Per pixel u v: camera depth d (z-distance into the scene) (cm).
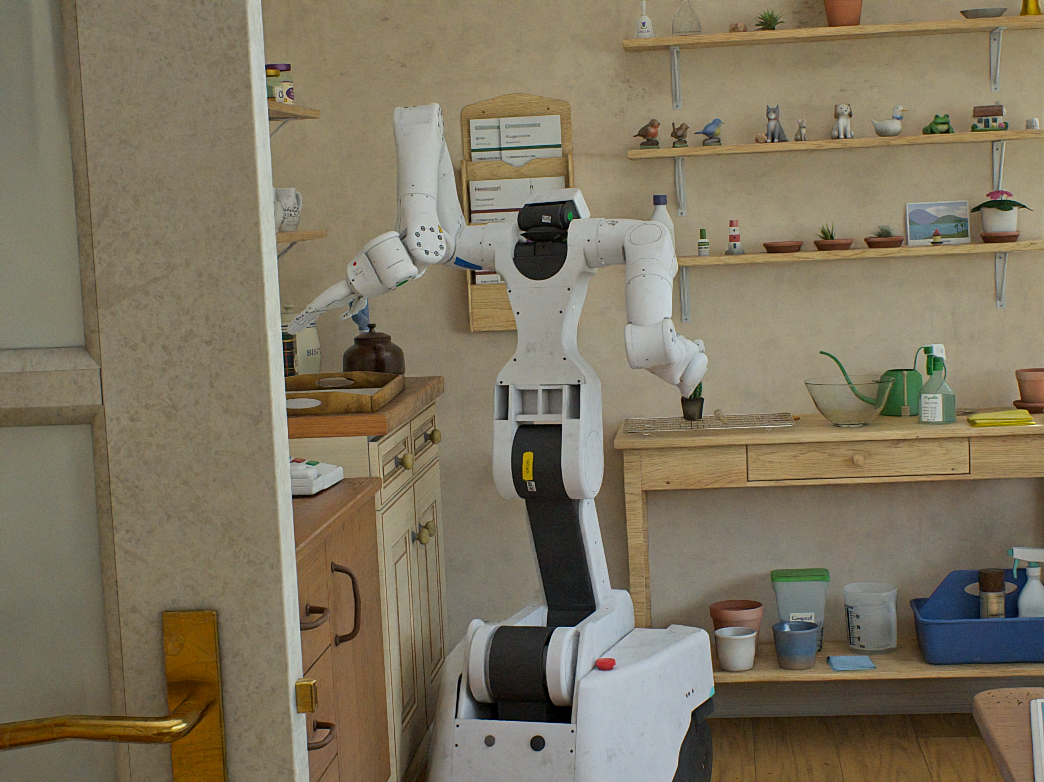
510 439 393.7
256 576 116.2
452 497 484.0
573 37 469.1
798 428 443.7
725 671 448.1
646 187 471.1
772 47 464.5
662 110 468.8
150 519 116.5
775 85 465.4
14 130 116.5
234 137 113.5
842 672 441.8
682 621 481.3
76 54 114.1
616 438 442.0
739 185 468.7
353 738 340.3
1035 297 464.3
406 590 405.7
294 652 118.1
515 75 471.5
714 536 478.3
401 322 480.7
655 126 461.1
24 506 118.9
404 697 398.1
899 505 472.8
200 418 115.5
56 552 119.0
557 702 378.1
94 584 118.9
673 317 473.7
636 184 471.2
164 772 118.1
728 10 464.7
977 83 460.5
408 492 412.4
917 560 473.8
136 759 118.2
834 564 476.0
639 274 375.0
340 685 330.9
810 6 462.6
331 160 478.3
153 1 113.2
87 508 118.5
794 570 465.8
